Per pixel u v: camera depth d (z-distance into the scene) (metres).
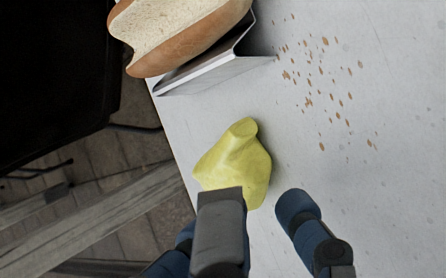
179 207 2.046
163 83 0.345
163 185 1.385
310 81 0.294
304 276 0.340
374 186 0.279
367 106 0.269
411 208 0.264
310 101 0.297
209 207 0.201
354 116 0.277
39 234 1.134
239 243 0.180
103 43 1.000
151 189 1.357
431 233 0.259
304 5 0.284
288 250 0.346
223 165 0.317
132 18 0.333
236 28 0.319
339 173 0.295
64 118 1.004
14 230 4.075
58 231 1.163
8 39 0.830
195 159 0.404
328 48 0.279
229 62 0.292
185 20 0.323
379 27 0.252
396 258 0.279
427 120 0.245
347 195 0.295
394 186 0.269
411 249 0.271
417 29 0.238
